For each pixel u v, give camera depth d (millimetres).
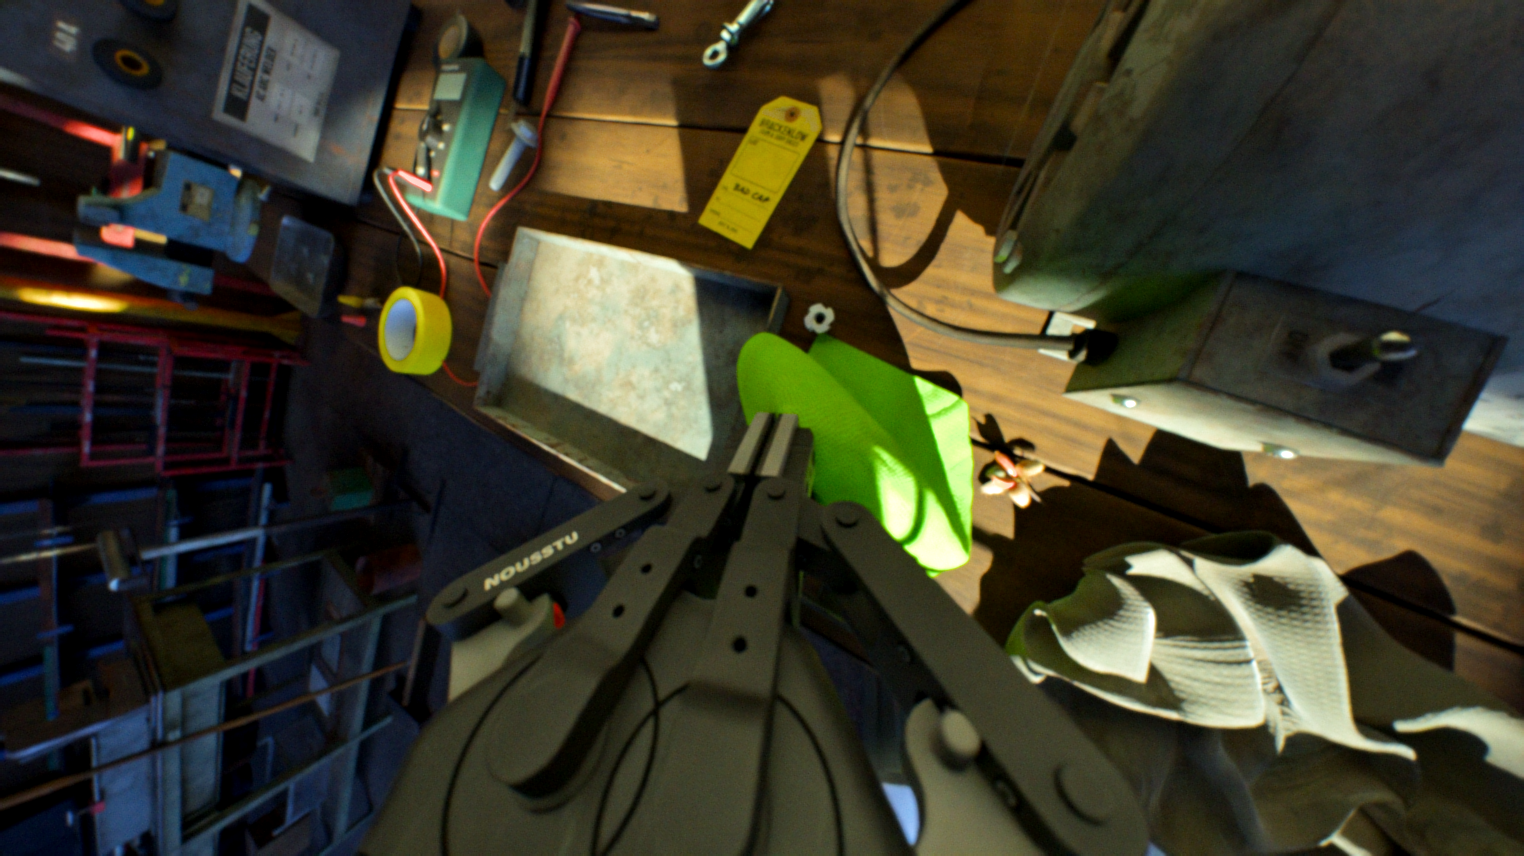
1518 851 121
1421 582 151
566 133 355
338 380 2333
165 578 2261
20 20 237
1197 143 82
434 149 381
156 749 1140
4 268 1537
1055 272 125
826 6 259
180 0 298
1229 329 96
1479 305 74
